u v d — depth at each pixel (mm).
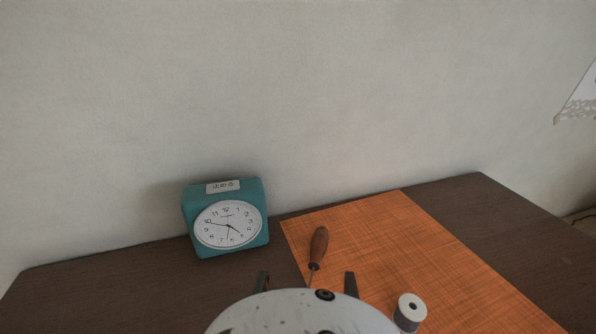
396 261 365
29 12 216
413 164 502
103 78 259
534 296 326
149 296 313
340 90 357
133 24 243
